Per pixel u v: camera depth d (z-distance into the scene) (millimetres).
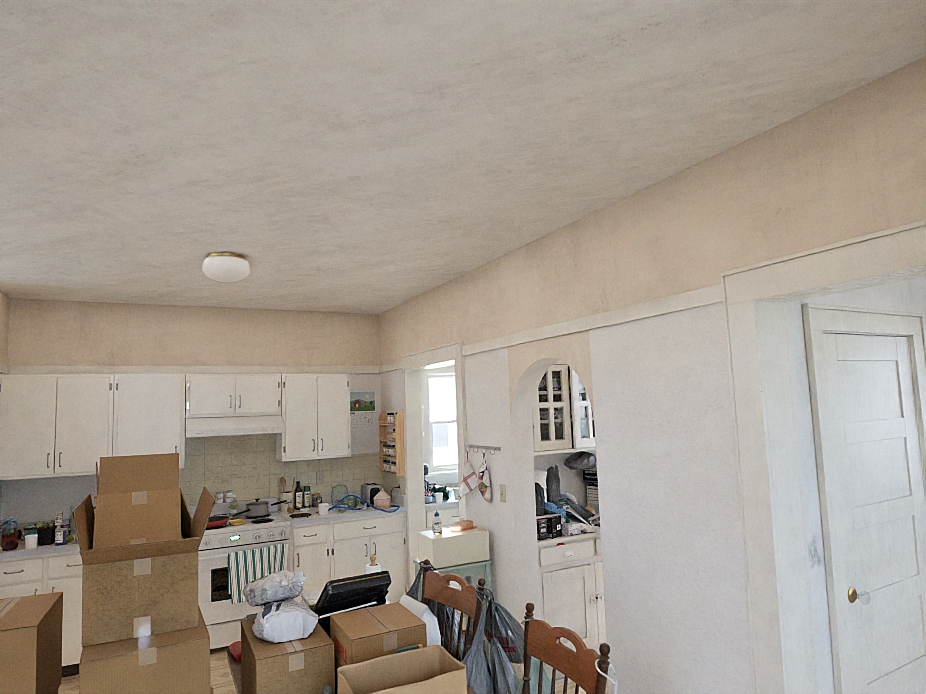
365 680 1556
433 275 4289
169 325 4989
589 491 4290
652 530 2599
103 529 1955
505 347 3738
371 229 3146
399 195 2663
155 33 1460
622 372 2789
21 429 4159
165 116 1872
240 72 1650
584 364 3040
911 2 1434
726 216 2284
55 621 2076
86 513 2002
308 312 5569
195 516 2288
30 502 4389
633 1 1415
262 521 4645
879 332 2606
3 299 4275
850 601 2314
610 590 2831
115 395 4476
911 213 1705
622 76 1747
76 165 2198
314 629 2073
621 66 1694
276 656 1856
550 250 3323
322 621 2153
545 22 1485
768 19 1495
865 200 1822
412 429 5233
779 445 2132
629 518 2728
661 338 2575
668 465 2525
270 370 5327
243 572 4393
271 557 4482
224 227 3011
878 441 2560
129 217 2797
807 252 1959
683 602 2434
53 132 1936
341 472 5541
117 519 1993
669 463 2520
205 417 5042
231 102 1807
